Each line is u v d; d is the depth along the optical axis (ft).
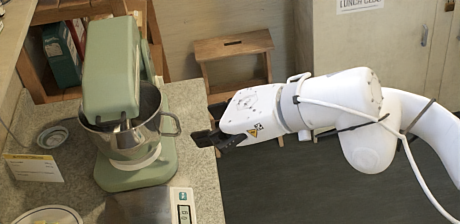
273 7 8.909
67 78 5.986
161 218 4.139
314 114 2.442
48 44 5.696
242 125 2.604
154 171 4.591
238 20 8.980
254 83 9.415
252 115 2.591
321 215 7.872
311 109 2.439
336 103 2.365
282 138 9.077
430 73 8.350
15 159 4.703
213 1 8.696
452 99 8.765
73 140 5.252
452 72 8.395
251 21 9.025
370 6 7.430
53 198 4.671
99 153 4.852
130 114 4.057
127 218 4.179
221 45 8.743
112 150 4.358
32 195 4.729
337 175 8.445
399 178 8.250
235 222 7.954
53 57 5.794
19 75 5.688
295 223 7.813
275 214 7.984
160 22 8.814
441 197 7.875
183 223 4.164
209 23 8.945
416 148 8.702
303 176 8.511
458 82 8.545
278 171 8.658
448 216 2.326
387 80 8.327
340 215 7.832
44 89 6.119
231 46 8.684
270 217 7.951
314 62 7.924
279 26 9.158
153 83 4.990
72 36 6.235
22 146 5.032
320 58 7.892
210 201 4.437
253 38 8.797
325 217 7.835
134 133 4.252
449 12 7.669
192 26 8.940
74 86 6.080
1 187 4.588
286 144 9.126
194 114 5.349
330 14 7.434
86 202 4.589
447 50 8.104
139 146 4.378
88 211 4.506
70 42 5.935
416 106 2.610
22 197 4.724
